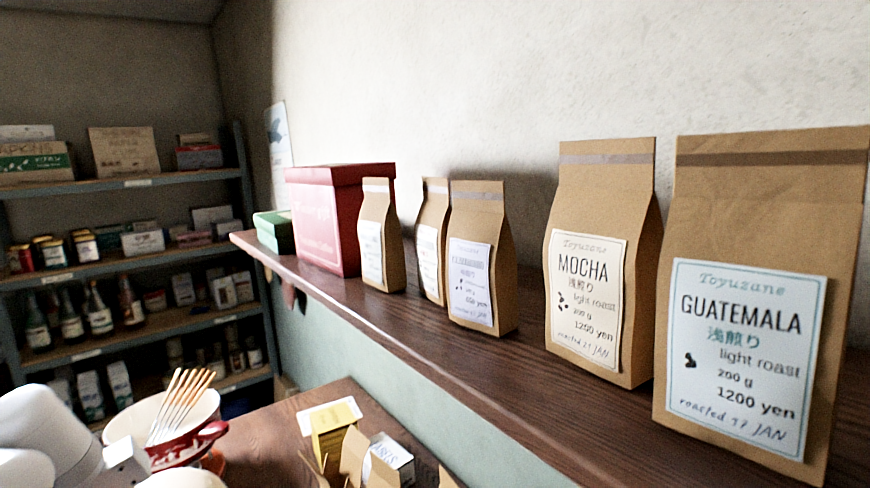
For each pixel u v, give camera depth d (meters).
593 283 0.354
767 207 0.250
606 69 0.546
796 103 0.400
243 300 2.340
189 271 2.498
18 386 1.792
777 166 0.245
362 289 0.653
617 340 0.344
